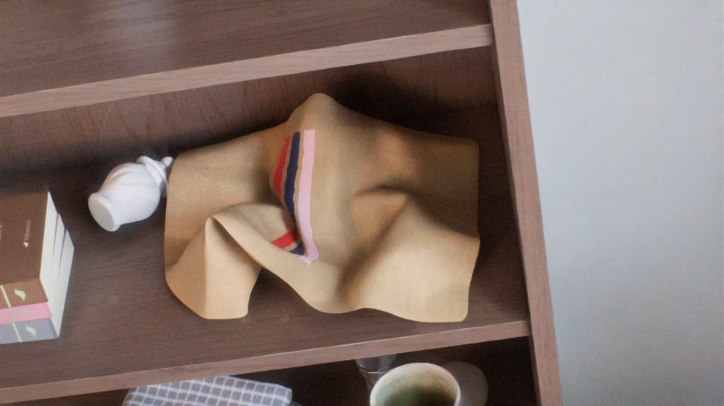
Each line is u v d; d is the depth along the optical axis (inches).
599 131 63.78
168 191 58.11
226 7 47.81
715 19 60.52
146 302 56.02
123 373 53.75
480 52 59.45
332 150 56.55
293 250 56.28
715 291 69.63
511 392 65.75
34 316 54.67
